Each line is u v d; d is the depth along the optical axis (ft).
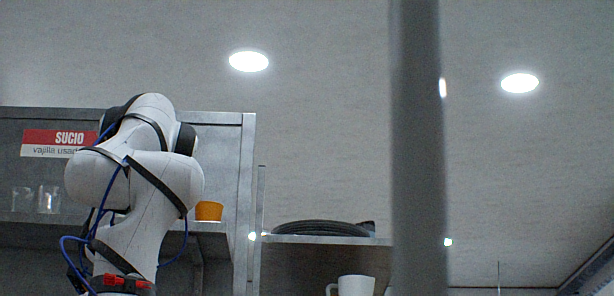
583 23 15.741
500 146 20.906
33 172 8.499
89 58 17.610
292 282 12.186
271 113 19.704
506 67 17.414
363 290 10.555
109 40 16.943
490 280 31.668
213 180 8.504
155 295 4.929
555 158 21.446
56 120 8.726
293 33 16.564
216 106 19.466
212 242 7.741
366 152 21.487
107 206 5.176
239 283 8.089
